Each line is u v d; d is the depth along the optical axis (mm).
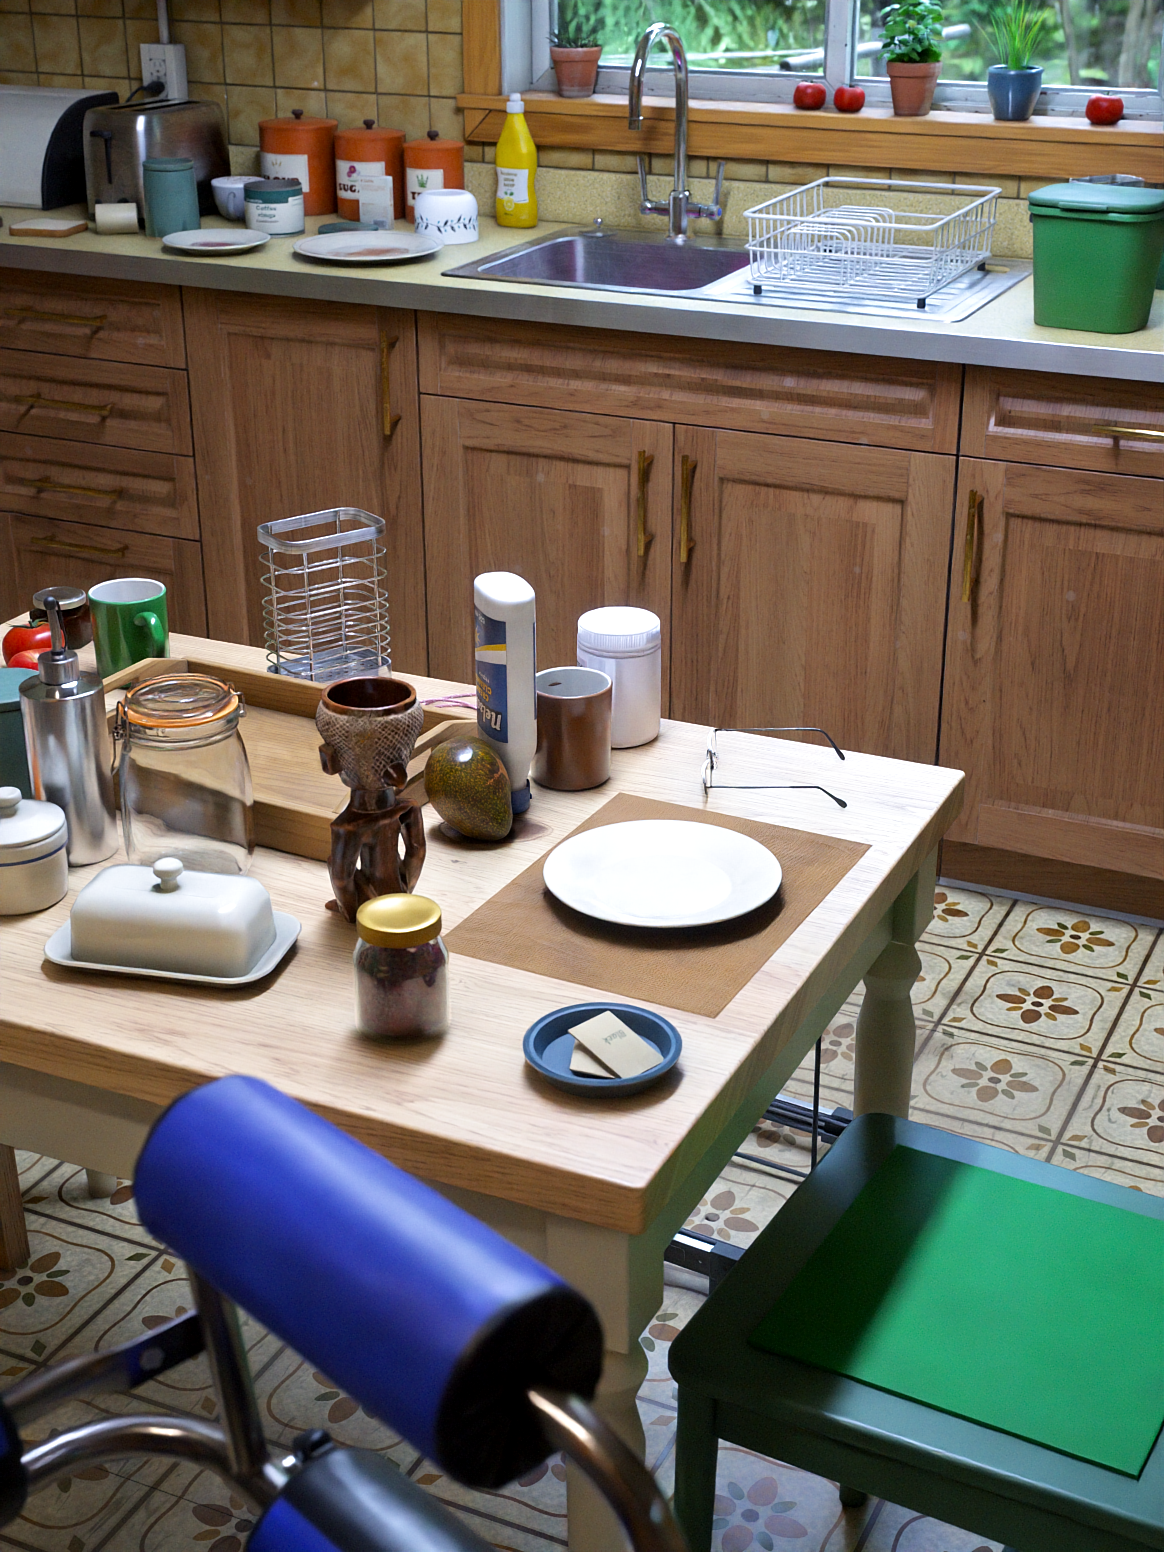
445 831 1941
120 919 1684
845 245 3581
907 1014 2124
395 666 3739
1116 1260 1844
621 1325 1511
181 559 3852
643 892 1811
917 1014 3131
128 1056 1597
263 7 4036
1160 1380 1703
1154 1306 1787
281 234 3771
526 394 3435
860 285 3397
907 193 3638
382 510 3641
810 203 3704
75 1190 2733
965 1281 1817
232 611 3846
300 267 3526
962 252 3529
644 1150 1476
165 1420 1065
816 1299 1795
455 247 3690
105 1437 1059
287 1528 967
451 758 1892
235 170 4164
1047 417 3093
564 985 1685
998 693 3287
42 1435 2323
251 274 3524
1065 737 3260
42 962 1720
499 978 1695
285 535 3738
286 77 4069
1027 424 3114
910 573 3268
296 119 3963
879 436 3209
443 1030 1623
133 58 4196
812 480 3281
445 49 3911
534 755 2023
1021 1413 1668
